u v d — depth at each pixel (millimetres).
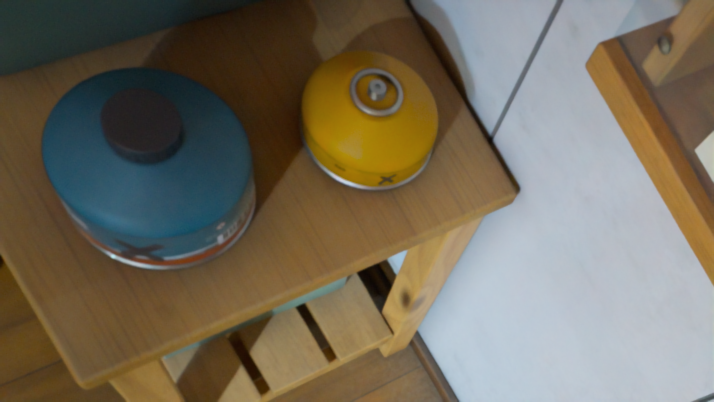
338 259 565
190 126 472
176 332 518
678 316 538
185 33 559
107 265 511
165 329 516
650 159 340
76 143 453
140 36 546
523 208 646
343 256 566
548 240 637
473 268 794
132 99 448
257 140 562
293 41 586
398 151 554
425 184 600
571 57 496
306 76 584
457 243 707
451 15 591
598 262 590
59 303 497
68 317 498
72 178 454
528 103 563
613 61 332
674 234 498
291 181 564
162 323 516
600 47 332
